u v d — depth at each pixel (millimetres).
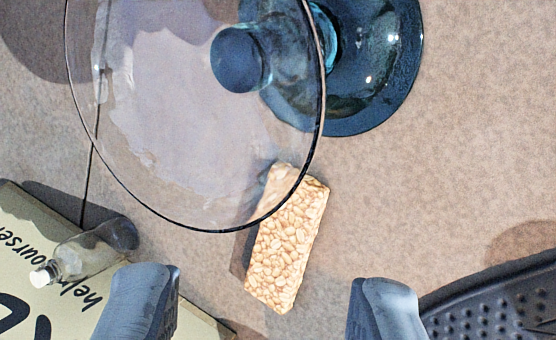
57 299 609
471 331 444
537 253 414
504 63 391
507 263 426
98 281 623
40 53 626
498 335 434
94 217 654
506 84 394
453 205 435
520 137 398
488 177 417
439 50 410
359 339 136
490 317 434
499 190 415
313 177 489
